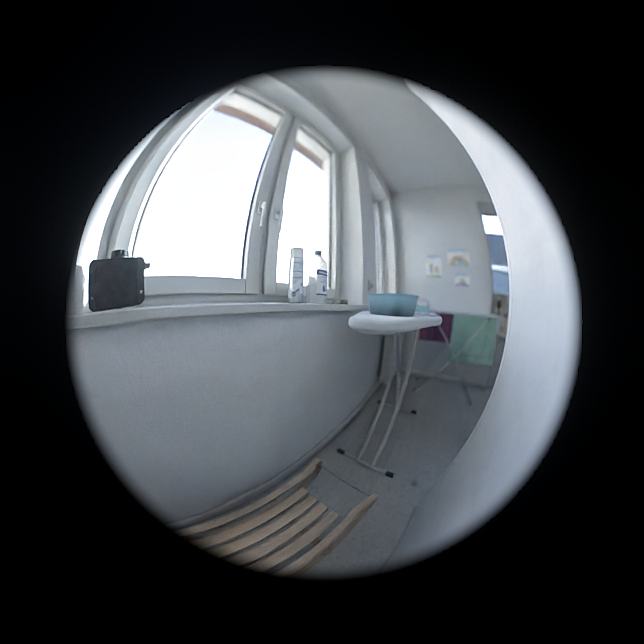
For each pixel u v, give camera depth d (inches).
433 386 55.41
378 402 48.87
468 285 48.47
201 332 11.61
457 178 33.36
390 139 26.81
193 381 10.84
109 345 3.91
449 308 56.23
